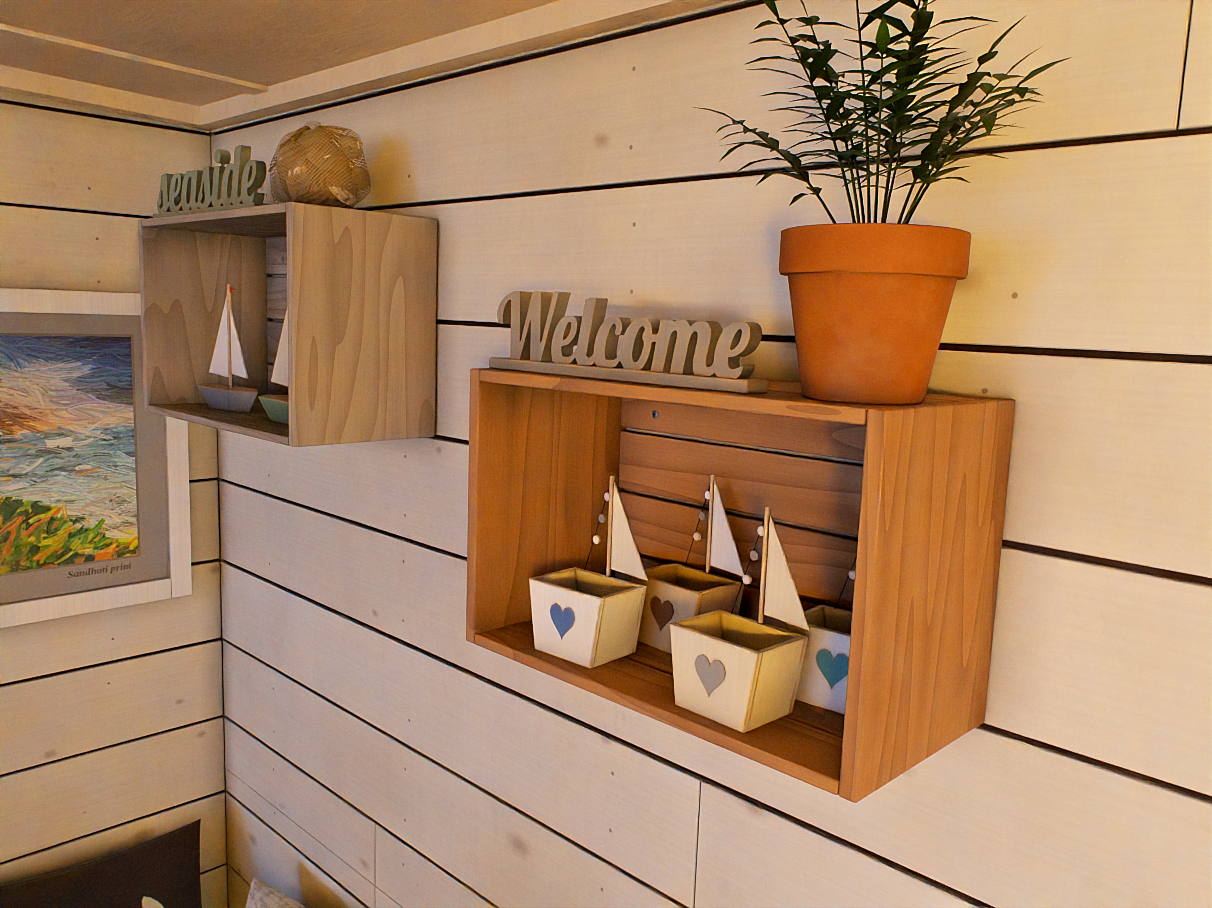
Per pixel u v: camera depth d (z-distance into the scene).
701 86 0.932
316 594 1.543
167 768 1.766
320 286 1.133
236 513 1.724
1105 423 0.701
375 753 1.454
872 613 0.620
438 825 1.350
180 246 1.447
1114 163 0.684
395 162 1.297
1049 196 0.716
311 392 1.142
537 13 1.039
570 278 1.079
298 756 1.630
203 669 1.790
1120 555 0.701
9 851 1.594
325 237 1.129
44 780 1.619
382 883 1.469
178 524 1.691
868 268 0.607
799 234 0.635
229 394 1.380
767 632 0.764
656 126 0.975
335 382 1.162
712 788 0.992
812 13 0.842
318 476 1.507
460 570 1.267
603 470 1.014
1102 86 0.685
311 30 1.167
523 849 1.220
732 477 0.924
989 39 0.738
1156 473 0.681
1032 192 0.725
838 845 0.890
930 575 0.673
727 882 0.987
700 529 0.957
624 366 0.785
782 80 0.868
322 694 1.554
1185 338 0.662
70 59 1.369
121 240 1.597
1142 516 0.689
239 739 1.790
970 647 0.739
